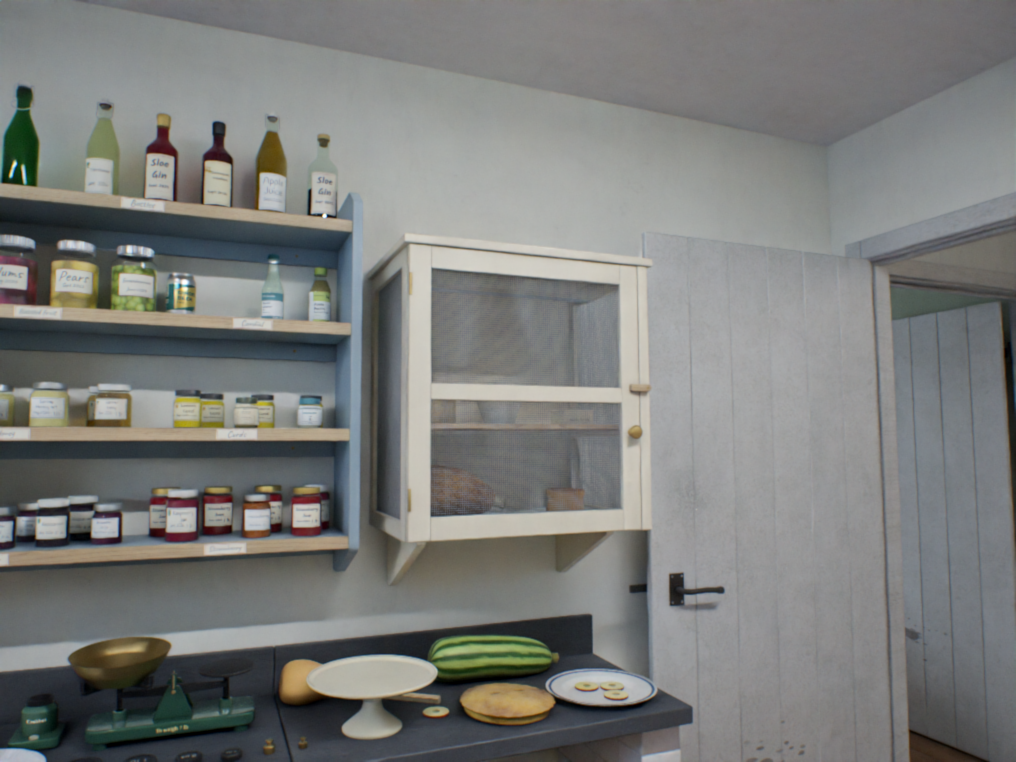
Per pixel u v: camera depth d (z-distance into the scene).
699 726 2.060
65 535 1.523
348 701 1.736
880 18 1.861
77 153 1.746
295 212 1.932
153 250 1.775
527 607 2.095
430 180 2.083
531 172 2.207
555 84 2.211
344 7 1.811
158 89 1.826
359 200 1.768
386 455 1.823
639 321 1.835
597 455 2.219
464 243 1.663
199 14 1.834
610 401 1.786
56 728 1.505
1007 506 3.116
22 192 1.496
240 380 1.848
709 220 2.448
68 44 1.756
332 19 1.863
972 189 2.153
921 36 1.943
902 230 2.353
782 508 2.229
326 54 1.996
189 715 1.535
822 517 2.287
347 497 1.723
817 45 1.991
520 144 2.201
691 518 2.101
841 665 2.272
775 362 2.262
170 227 1.719
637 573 2.240
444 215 2.091
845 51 2.021
